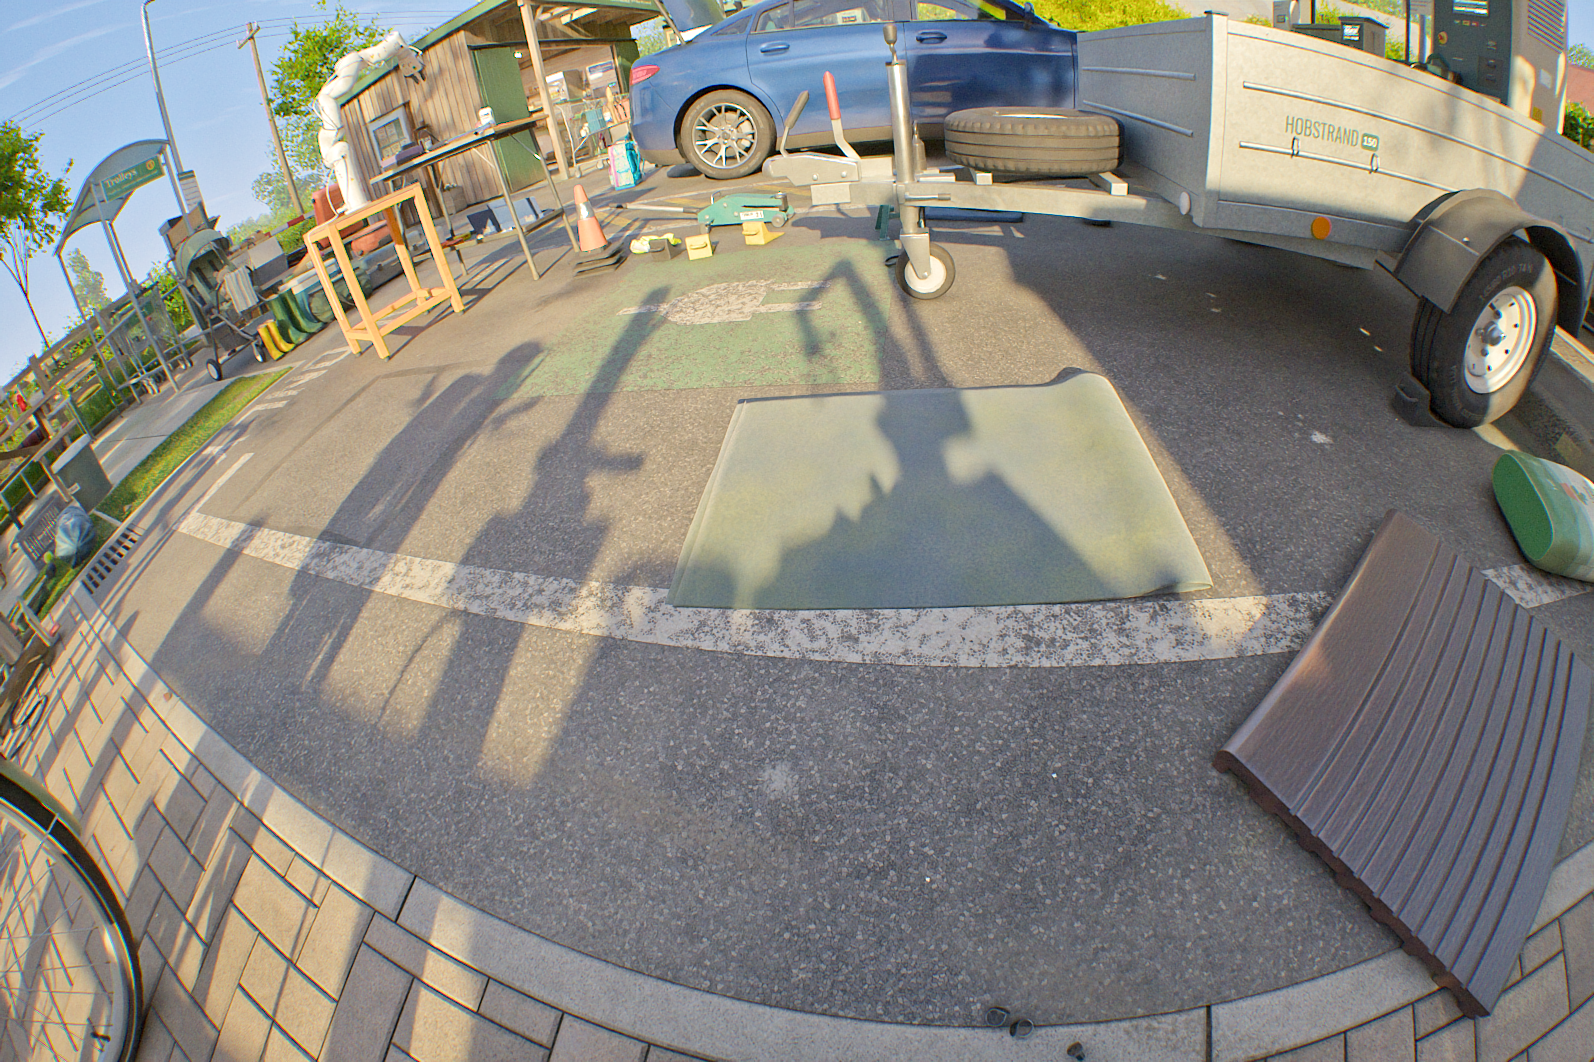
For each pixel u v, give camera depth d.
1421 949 0.213
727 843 0.533
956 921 0.435
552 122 6.195
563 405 1.387
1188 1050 0.264
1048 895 0.438
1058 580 0.760
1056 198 1.220
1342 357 1.118
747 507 0.977
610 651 0.765
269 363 2.638
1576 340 1.017
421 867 0.493
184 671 0.730
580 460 1.171
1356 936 0.278
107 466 2.084
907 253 1.504
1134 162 1.238
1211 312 1.375
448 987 0.374
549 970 0.408
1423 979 0.194
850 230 2.301
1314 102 0.706
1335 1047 0.194
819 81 3.360
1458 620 0.475
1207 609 0.669
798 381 1.308
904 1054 0.332
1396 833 0.321
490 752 0.636
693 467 1.097
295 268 3.131
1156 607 0.692
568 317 1.937
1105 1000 0.334
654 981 0.407
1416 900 0.253
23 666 0.563
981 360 1.285
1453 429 0.825
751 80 3.403
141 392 3.806
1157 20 8.176
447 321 2.254
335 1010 0.312
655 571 0.885
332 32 6.938
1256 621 0.632
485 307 2.291
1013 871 0.467
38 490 2.367
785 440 1.123
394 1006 0.337
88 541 1.164
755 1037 0.358
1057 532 0.833
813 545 0.887
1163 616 0.678
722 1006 0.385
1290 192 0.830
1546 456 0.666
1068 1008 0.338
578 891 0.487
